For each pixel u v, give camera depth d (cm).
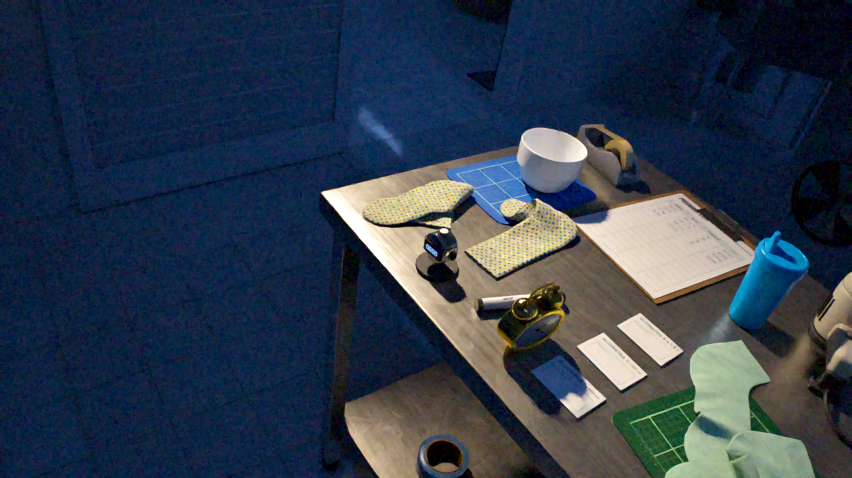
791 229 228.6
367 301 197.9
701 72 370.4
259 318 185.3
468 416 142.1
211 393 161.9
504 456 135.0
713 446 71.6
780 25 299.5
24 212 200.5
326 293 197.9
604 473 67.5
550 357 80.2
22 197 197.0
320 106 243.7
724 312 92.6
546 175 105.5
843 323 85.6
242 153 234.2
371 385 172.4
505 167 115.6
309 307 192.0
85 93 185.6
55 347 164.3
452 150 280.6
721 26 345.1
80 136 192.0
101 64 183.5
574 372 78.3
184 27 192.3
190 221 215.4
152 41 188.9
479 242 96.9
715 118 343.3
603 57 334.9
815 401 80.5
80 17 171.2
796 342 89.6
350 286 111.4
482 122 307.2
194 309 183.9
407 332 190.1
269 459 149.8
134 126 202.8
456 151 280.4
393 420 138.3
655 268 97.9
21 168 191.0
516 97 314.0
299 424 159.0
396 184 106.1
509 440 138.5
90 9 171.5
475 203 105.2
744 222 272.8
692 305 92.8
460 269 91.2
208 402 159.5
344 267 107.3
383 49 364.1
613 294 92.0
